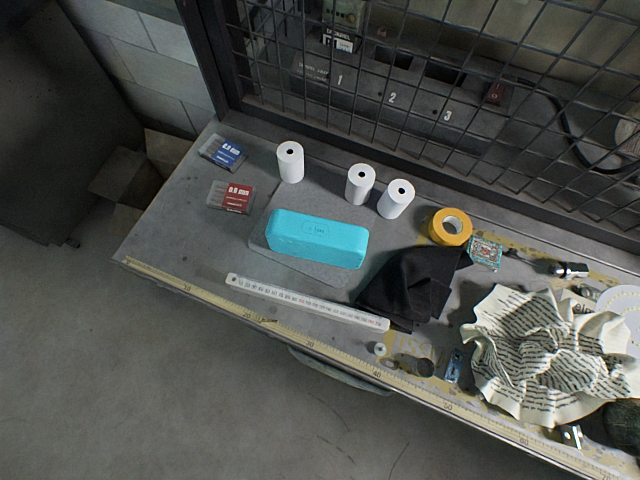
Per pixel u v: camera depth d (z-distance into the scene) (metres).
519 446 0.412
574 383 0.396
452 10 0.624
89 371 1.280
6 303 1.372
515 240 0.520
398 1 0.648
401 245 0.512
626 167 0.526
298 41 0.681
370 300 0.460
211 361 1.302
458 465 1.188
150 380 1.272
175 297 1.396
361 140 0.538
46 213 1.249
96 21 1.078
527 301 0.452
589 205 0.547
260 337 1.341
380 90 0.557
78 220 1.395
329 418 1.235
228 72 0.516
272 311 0.469
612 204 0.453
